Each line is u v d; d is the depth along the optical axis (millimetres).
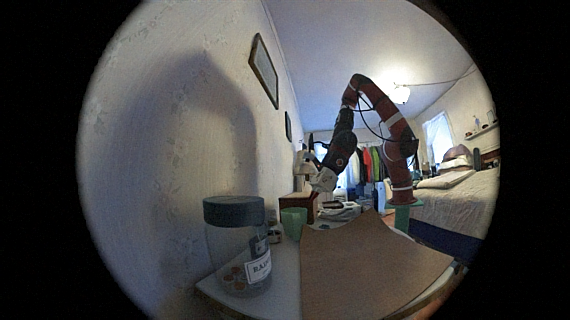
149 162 106
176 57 123
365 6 446
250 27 407
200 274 134
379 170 2164
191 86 180
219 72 261
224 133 297
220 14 189
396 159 500
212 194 236
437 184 659
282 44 1085
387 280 87
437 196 528
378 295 67
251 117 458
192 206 177
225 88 295
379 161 2226
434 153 1826
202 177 215
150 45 58
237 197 187
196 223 176
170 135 146
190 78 173
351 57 1200
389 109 420
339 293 98
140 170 89
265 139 595
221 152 282
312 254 226
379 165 2218
